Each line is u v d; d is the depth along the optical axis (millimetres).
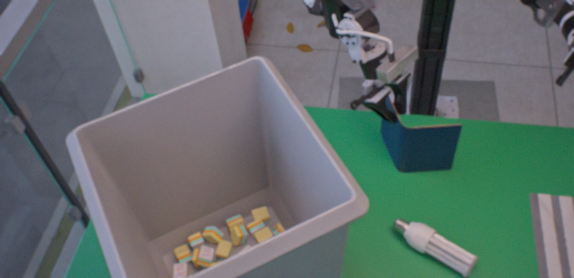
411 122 1302
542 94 2304
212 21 1720
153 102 892
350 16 1040
